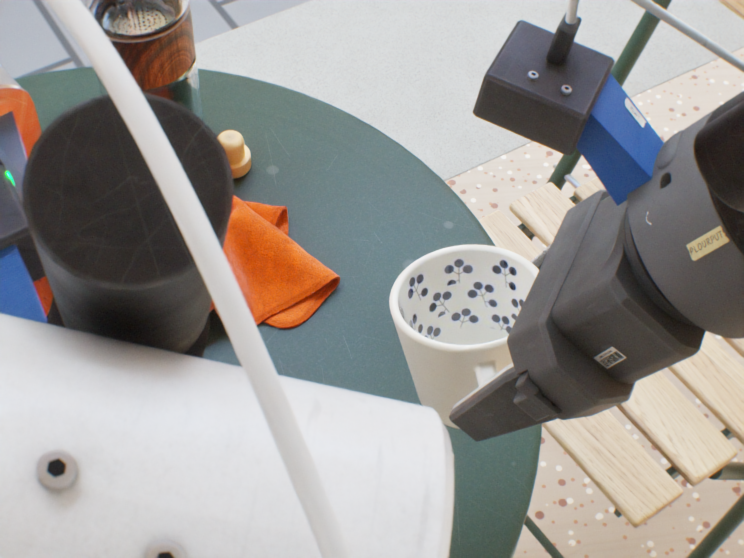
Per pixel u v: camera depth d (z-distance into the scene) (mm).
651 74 1993
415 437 193
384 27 2054
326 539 162
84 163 185
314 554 175
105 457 174
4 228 312
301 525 176
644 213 443
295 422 162
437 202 841
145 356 195
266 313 772
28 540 168
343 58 2001
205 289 212
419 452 189
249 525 174
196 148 189
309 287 778
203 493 175
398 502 181
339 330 770
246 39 2028
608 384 487
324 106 900
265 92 909
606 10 2098
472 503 693
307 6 2087
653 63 2011
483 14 2082
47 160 185
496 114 443
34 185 183
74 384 182
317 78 1968
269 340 764
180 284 189
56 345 189
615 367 484
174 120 190
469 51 2019
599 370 488
